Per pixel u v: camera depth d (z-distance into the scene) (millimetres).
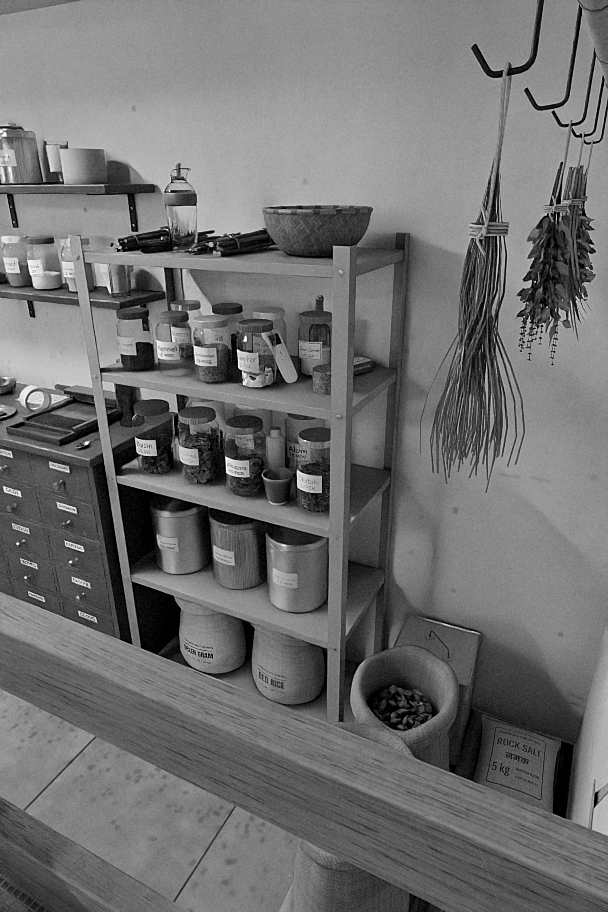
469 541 1801
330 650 1668
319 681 1991
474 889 229
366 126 1503
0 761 1973
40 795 1862
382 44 1420
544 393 1545
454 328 1588
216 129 1685
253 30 1541
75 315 2194
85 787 1885
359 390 1520
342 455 1415
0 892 366
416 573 1931
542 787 1658
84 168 1756
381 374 1645
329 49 1476
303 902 1258
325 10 1448
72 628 325
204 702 278
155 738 293
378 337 1694
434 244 1533
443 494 1783
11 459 1983
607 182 1320
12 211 2137
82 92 1837
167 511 1863
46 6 1780
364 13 1413
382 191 1543
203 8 1578
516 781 1669
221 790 284
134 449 1969
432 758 1486
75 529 1965
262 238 1547
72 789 1880
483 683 1971
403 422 1756
